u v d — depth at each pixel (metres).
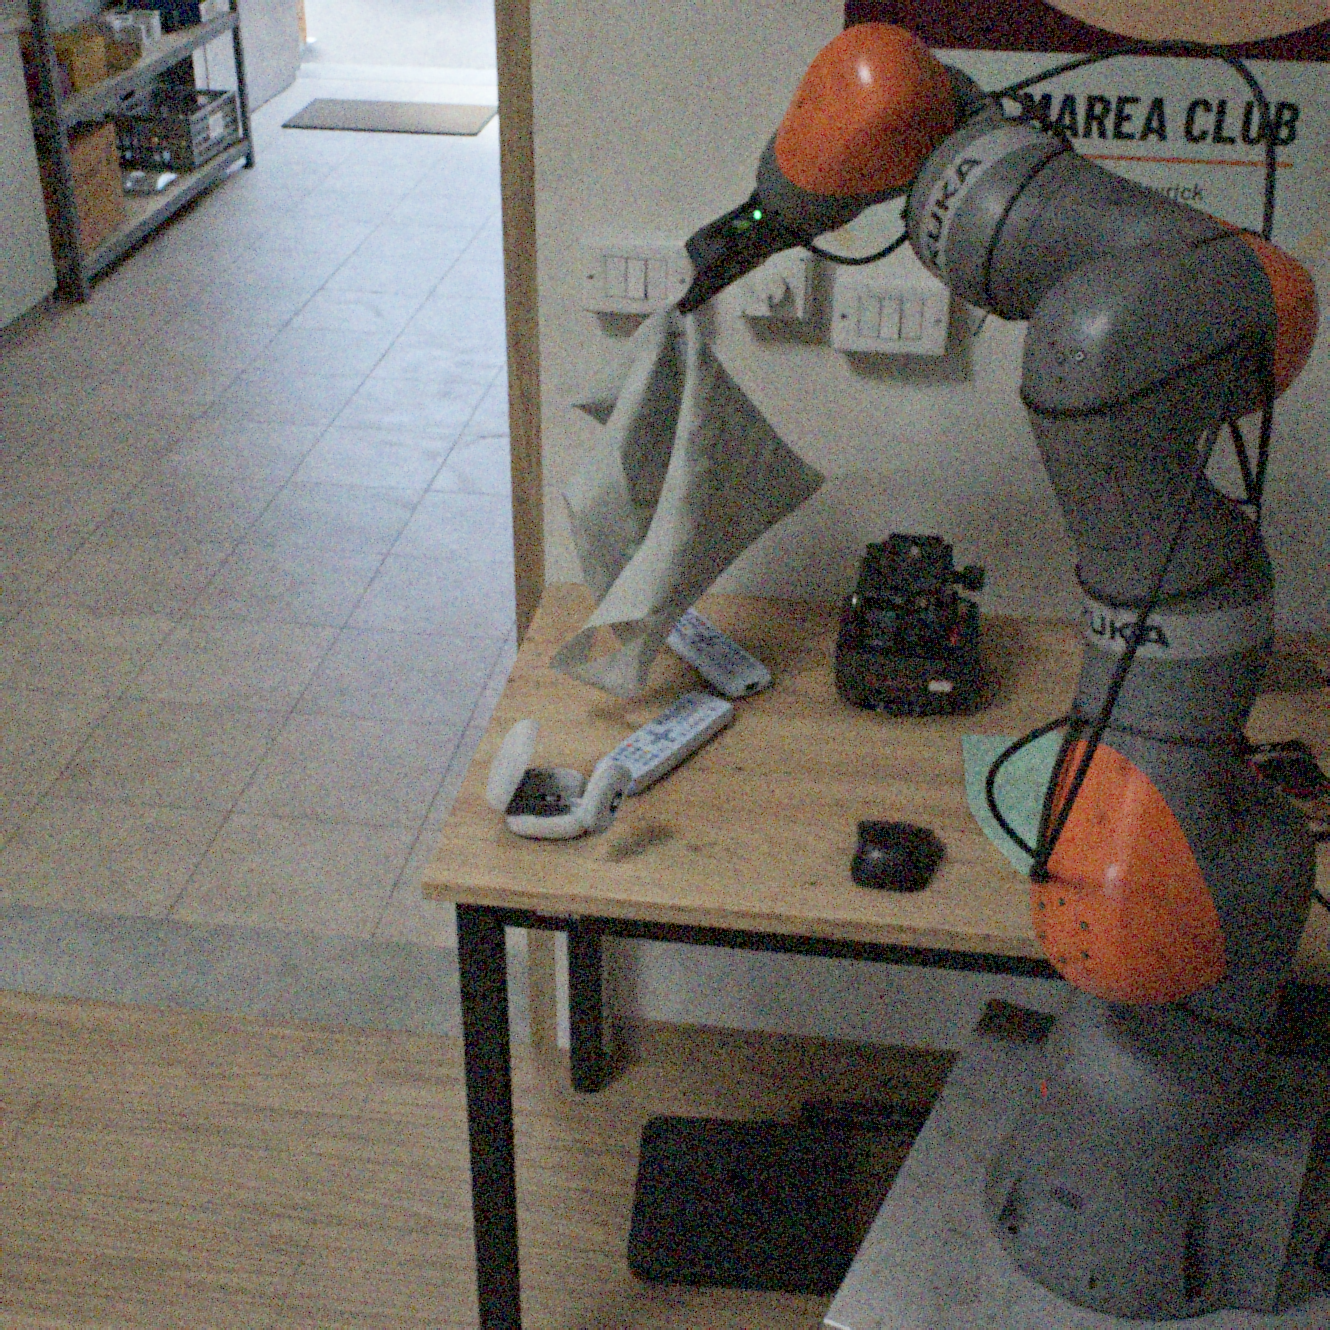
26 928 2.961
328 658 3.702
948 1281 1.601
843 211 1.650
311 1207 2.463
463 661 3.695
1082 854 1.404
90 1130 2.582
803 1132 2.539
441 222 6.175
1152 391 1.279
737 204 2.096
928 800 1.917
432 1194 2.483
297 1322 2.302
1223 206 2.019
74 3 6.266
